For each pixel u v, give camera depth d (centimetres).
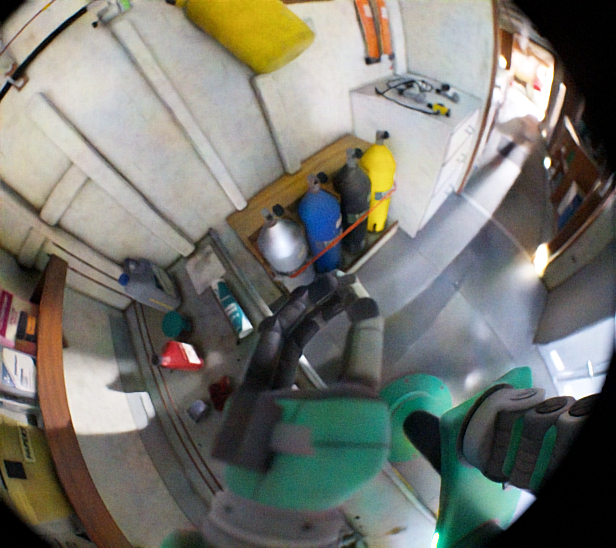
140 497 25.9
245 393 6.9
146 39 28.6
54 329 26.7
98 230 62.8
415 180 86.6
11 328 22.4
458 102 52.6
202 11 22.7
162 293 73.6
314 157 98.0
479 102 48.3
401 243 121.3
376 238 119.2
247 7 22.0
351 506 28.3
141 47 28.2
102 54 24.2
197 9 22.0
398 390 81.2
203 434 54.9
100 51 23.0
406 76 76.3
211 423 56.4
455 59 41.9
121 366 68.3
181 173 70.3
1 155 18.6
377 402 6.3
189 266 91.3
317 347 112.5
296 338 15.0
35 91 16.6
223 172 75.8
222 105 59.7
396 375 88.9
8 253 35.5
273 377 11.7
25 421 14.7
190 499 37.5
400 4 33.5
